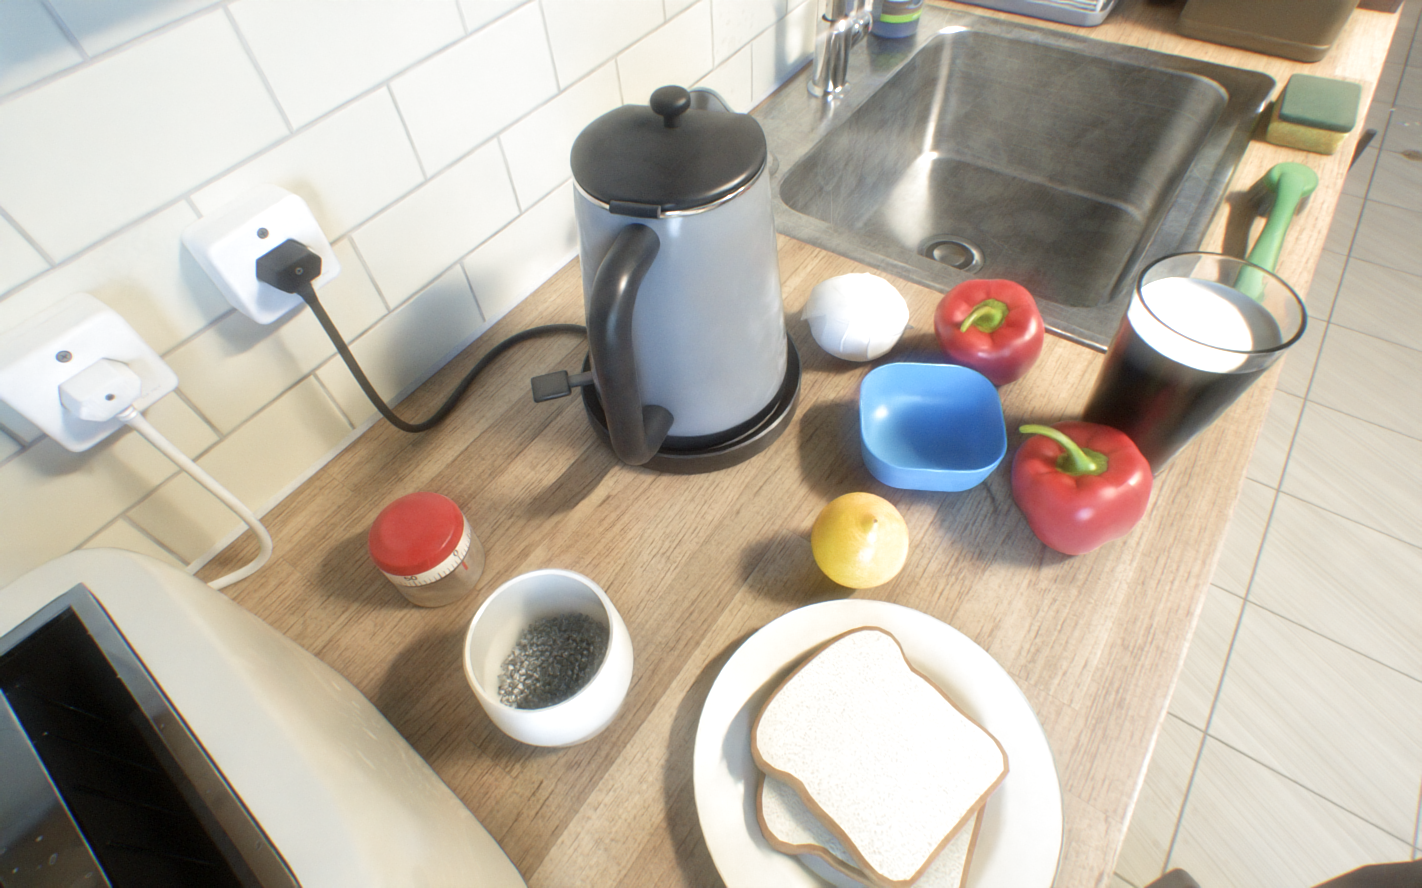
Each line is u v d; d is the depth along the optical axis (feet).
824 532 1.452
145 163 1.283
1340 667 4.258
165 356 1.455
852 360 1.931
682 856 1.287
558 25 1.894
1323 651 4.321
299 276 1.431
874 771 1.242
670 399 1.636
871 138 2.994
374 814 0.826
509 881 1.134
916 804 1.204
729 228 1.358
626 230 1.312
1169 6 3.114
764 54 2.754
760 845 1.247
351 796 0.822
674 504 1.740
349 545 1.732
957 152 3.485
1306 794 3.872
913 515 1.677
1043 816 1.236
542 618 1.509
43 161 1.169
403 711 1.479
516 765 1.400
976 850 1.238
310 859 0.763
